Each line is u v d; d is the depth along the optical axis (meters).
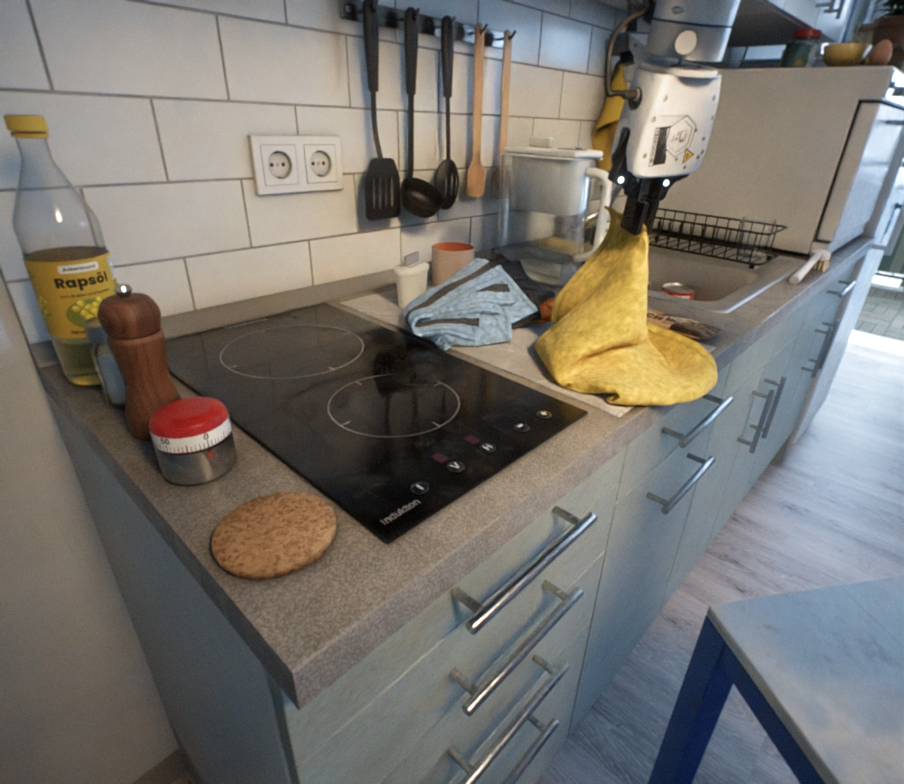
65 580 0.784
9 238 0.603
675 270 1.343
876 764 0.452
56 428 0.710
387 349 0.729
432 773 0.587
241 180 0.772
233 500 0.444
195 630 0.492
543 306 0.866
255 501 0.432
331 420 0.556
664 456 0.852
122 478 0.495
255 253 0.823
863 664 0.536
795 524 1.824
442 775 0.610
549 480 0.488
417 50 0.875
